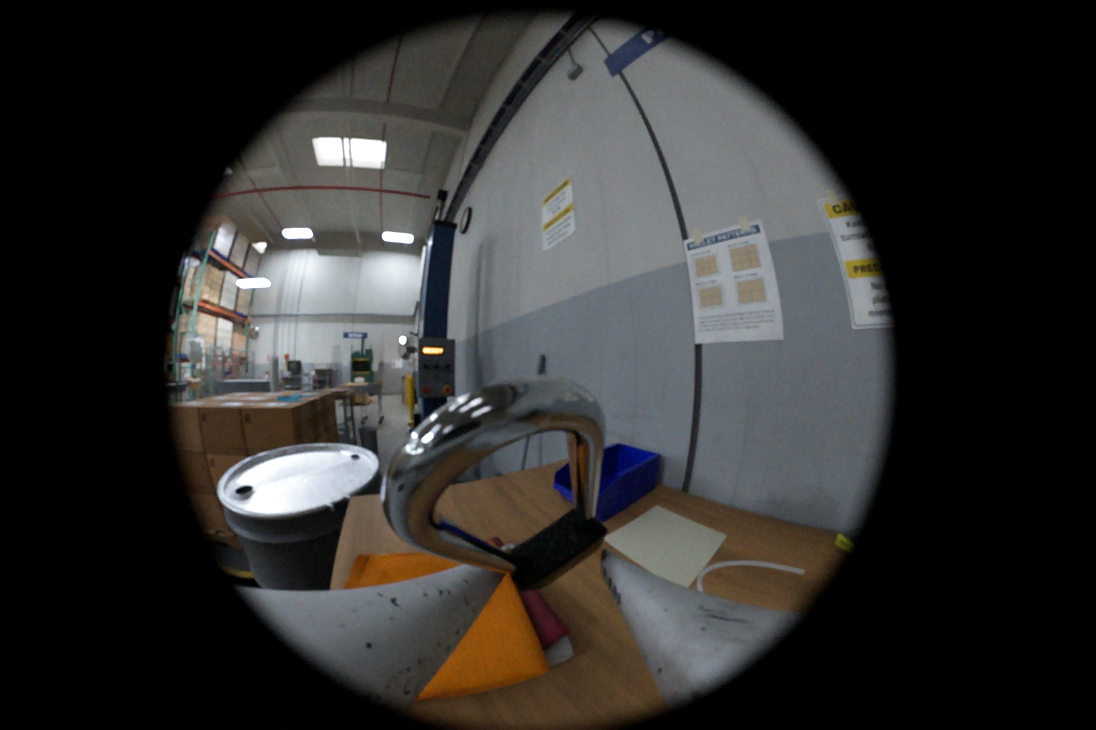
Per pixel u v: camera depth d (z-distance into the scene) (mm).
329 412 1444
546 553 69
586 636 160
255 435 675
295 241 6435
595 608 202
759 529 257
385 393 9478
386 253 9109
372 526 336
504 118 1419
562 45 617
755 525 272
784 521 242
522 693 89
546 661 113
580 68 595
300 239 6570
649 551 297
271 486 396
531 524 410
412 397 3972
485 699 79
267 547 247
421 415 1689
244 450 622
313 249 7056
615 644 142
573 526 76
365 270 8648
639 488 468
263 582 219
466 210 2315
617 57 411
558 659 129
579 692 87
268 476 436
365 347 8620
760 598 125
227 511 220
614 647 138
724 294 402
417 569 232
